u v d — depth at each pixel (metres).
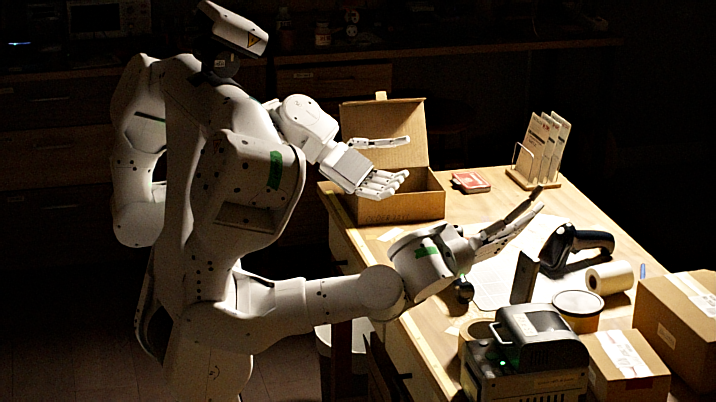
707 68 5.149
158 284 2.059
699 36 5.074
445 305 2.208
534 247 2.451
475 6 4.584
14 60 3.813
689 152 5.285
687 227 4.630
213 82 1.856
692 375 1.936
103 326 3.815
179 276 1.949
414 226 2.541
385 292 1.861
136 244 2.177
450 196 2.698
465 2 4.689
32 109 3.804
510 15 4.487
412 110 2.688
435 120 4.294
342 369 2.902
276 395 3.458
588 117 5.082
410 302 1.931
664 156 5.256
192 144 1.855
